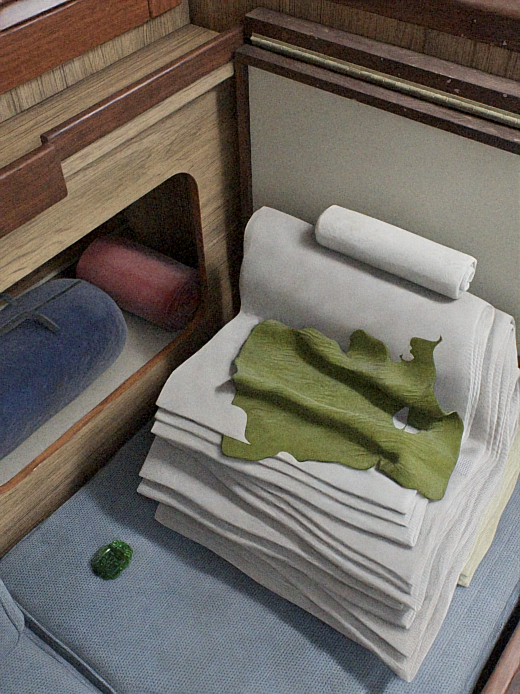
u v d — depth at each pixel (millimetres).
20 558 1031
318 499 865
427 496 846
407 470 842
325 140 973
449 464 863
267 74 967
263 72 970
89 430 1131
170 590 989
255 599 977
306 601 936
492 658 1029
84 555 1026
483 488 933
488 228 898
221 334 1017
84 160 843
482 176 862
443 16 830
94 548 1033
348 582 860
